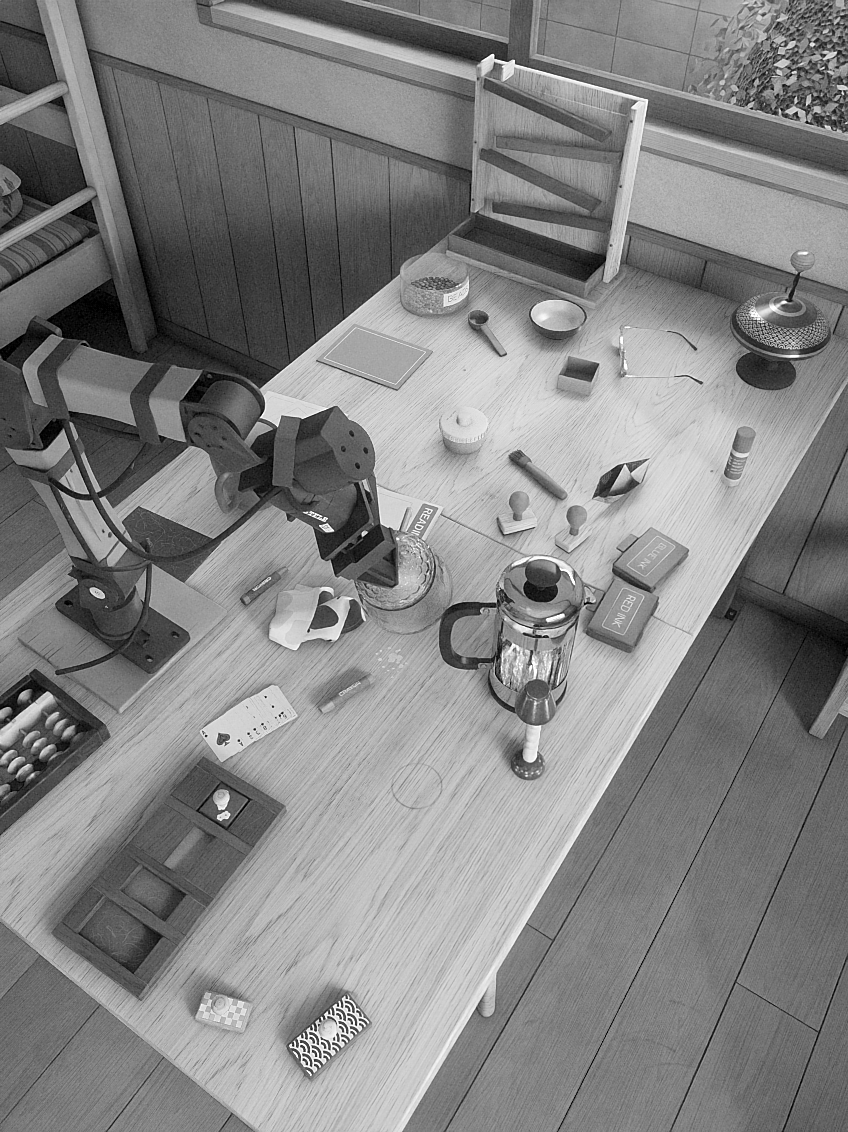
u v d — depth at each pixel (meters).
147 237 2.727
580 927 1.792
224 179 2.397
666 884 1.846
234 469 0.941
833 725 2.078
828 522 2.028
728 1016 1.690
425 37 1.915
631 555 1.373
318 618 1.301
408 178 2.072
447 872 1.086
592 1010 1.696
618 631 1.284
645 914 1.808
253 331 2.728
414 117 1.969
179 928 1.028
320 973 1.013
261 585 1.344
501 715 1.221
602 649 1.289
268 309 2.627
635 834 1.913
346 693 1.226
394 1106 0.932
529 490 1.487
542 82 1.684
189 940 1.036
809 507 2.031
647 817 1.937
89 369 0.944
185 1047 0.966
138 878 1.075
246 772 1.168
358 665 1.271
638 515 1.453
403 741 1.196
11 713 1.201
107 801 1.142
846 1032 1.673
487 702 1.234
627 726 1.211
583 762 1.178
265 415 1.598
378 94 1.982
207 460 1.531
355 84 1.998
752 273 1.763
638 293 1.838
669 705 2.111
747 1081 1.622
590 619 1.322
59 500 1.058
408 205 2.120
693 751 2.036
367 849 1.104
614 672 1.265
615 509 1.461
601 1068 1.635
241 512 1.455
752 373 1.659
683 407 1.618
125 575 1.189
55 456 1.039
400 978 1.010
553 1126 1.578
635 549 1.380
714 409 1.615
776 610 2.269
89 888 1.057
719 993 1.715
